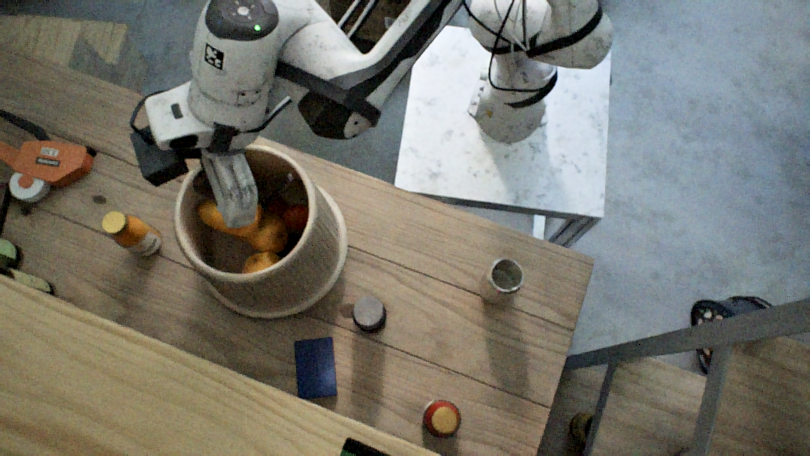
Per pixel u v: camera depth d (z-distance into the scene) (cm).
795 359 65.9
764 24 228.5
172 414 59.2
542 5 97.2
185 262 111.0
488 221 114.0
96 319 61.8
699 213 205.9
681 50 224.5
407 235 113.0
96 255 111.2
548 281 110.9
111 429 58.7
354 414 103.7
